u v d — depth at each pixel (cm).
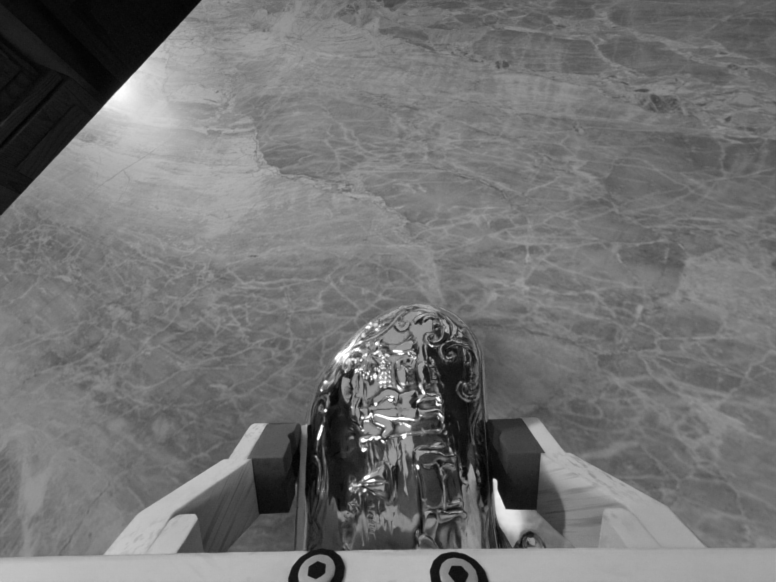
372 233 31.8
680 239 27.7
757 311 25.2
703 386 24.1
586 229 29.1
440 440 8.8
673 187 29.2
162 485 27.0
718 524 21.6
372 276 30.4
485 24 38.6
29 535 27.1
